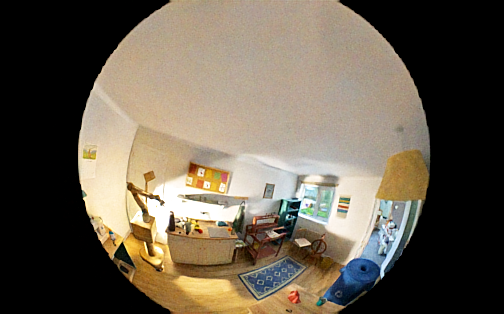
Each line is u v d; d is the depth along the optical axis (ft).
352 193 4.985
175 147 4.674
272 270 3.717
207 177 5.600
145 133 3.490
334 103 0.940
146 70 0.495
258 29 0.353
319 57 0.471
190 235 3.175
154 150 3.860
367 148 1.472
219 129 2.788
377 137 0.951
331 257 3.679
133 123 2.532
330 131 1.585
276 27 0.308
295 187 10.048
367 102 0.581
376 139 1.014
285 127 1.980
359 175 4.512
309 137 2.101
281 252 5.954
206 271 2.675
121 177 1.979
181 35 0.268
